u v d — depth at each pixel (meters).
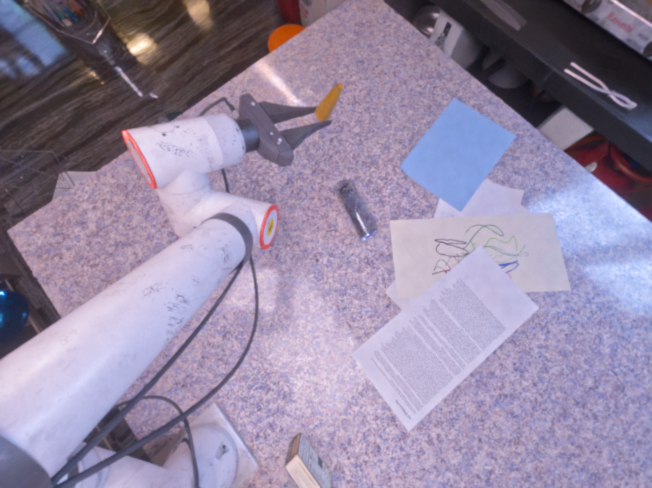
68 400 0.169
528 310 0.650
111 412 1.316
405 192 0.721
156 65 1.779
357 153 0.748
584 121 0.799
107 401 0.192
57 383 0.168
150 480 0.421
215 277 0.312
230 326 0.645
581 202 0.713
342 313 0.651
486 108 0.779
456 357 0.627
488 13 0.819
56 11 1.453
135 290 0.234
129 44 1.818
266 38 1.826
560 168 0.735
